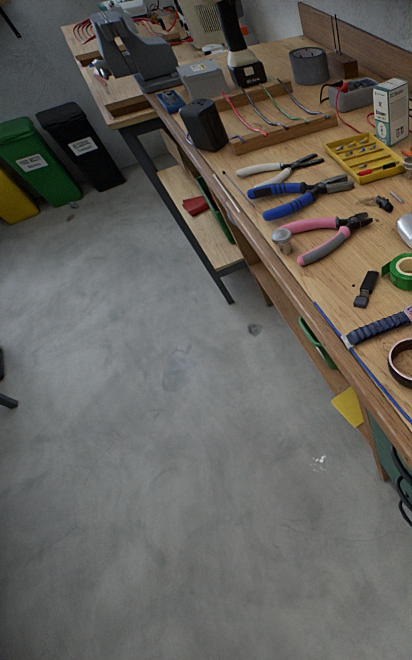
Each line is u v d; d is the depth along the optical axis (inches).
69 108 70.20
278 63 32.76
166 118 27.09
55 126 68.61
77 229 75.82
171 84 29.99
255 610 41.65
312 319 16.57
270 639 40.29
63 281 67.73
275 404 54.44
